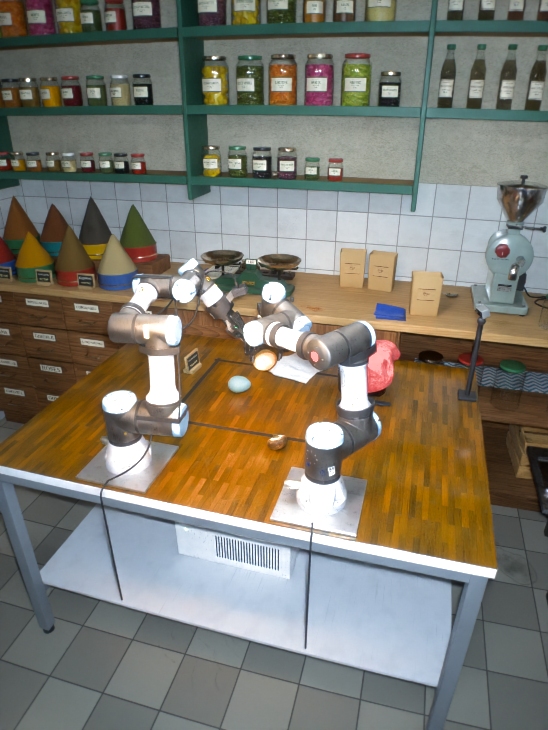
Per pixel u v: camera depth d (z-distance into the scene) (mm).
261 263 2283
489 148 2240
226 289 2401
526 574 2062
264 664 1731
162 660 1739
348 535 1224
